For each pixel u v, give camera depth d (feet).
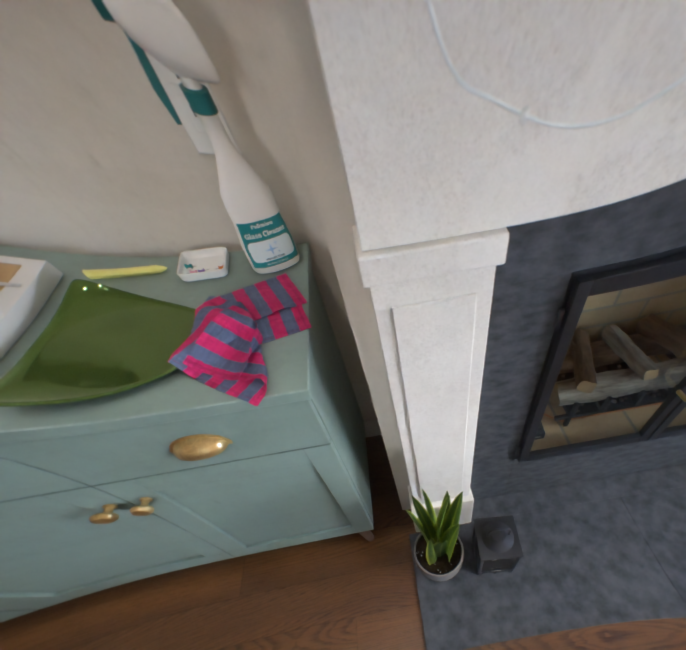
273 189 2.485
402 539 4.034
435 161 1.263
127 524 2.806
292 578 3.893
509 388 2.631
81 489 2.319
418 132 1.201
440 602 3.633
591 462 3.891
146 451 2.123
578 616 3.491
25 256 2.602
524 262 1.836
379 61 1.096
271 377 1.934
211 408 1.864
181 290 2.439
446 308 1.715
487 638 3.436
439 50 1.105
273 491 2.785
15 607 3.454
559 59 1.175
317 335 2.577
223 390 1.897
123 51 2.143
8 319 2.176
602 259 1.906
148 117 2.259
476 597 3.635
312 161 1.411
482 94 0.891
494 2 1.087
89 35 2.132
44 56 2.186
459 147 1.248
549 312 2.122
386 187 1.297
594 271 1.946
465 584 3.710
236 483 2.604
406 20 1.069
